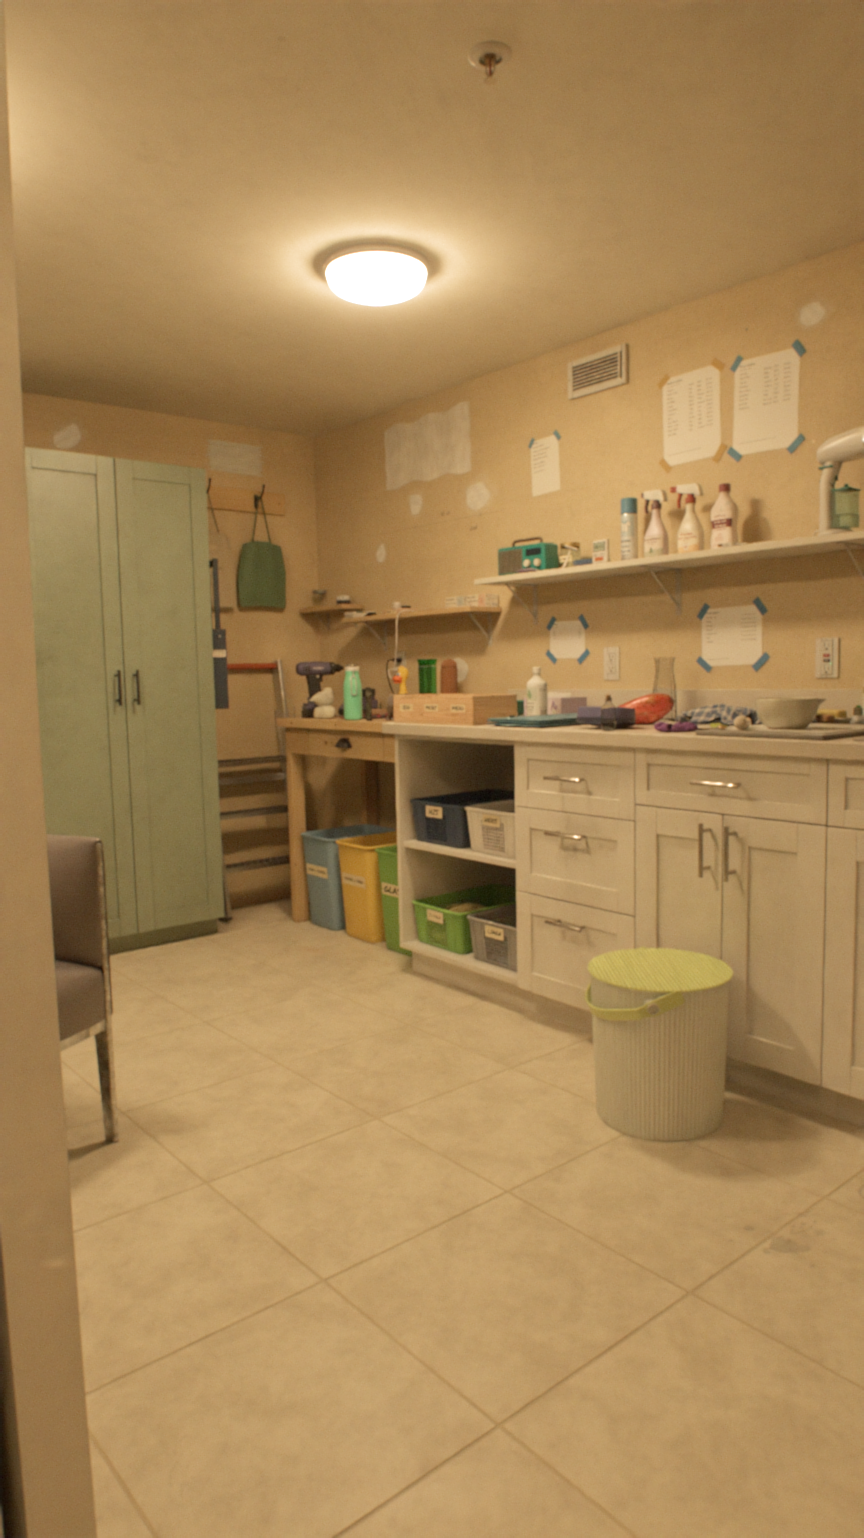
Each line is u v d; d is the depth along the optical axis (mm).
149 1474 1310
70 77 1827
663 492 3066
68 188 2251
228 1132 2320
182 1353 1552
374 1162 2163
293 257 2669
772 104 1969
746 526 2970
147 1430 1390
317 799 4864
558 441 3522
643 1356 1524
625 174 2250
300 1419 1408
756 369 2898
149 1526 1228
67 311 3015
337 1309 1657
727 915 2424
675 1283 1707
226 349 3414
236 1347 1565
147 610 3801
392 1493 1273
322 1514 1242
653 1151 2184
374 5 1651
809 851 2240
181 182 2241
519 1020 3031
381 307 3055
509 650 3803
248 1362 1530
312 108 1957
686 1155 2161
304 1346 1565
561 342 3420
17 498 354
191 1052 2824
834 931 2208
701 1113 2234
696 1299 1661
